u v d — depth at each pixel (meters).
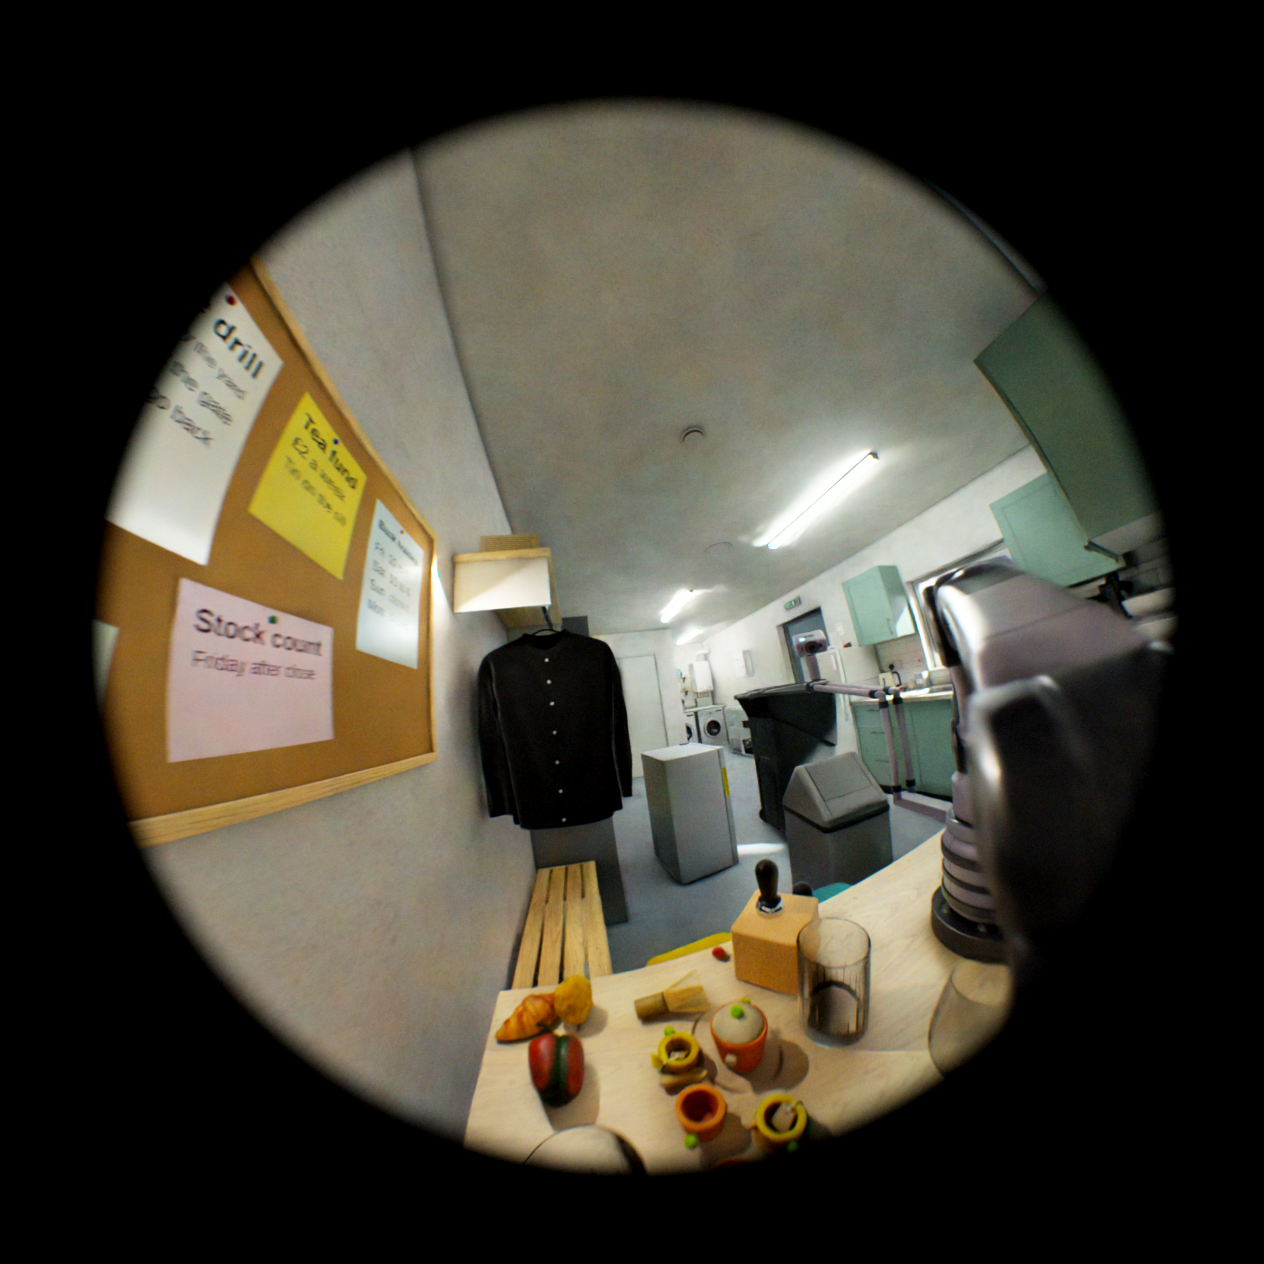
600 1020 0.331
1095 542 0.473
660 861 2.055
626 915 1.448
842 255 0.588
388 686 0.473
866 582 2.708
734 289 0.735
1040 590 0.079
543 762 0.932
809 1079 0.188
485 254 0.554
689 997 0.343
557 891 1.178
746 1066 0.219
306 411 0.265
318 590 0.319
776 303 0.775
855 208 0.445
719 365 1.025
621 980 0.416
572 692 0.993
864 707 2.570
